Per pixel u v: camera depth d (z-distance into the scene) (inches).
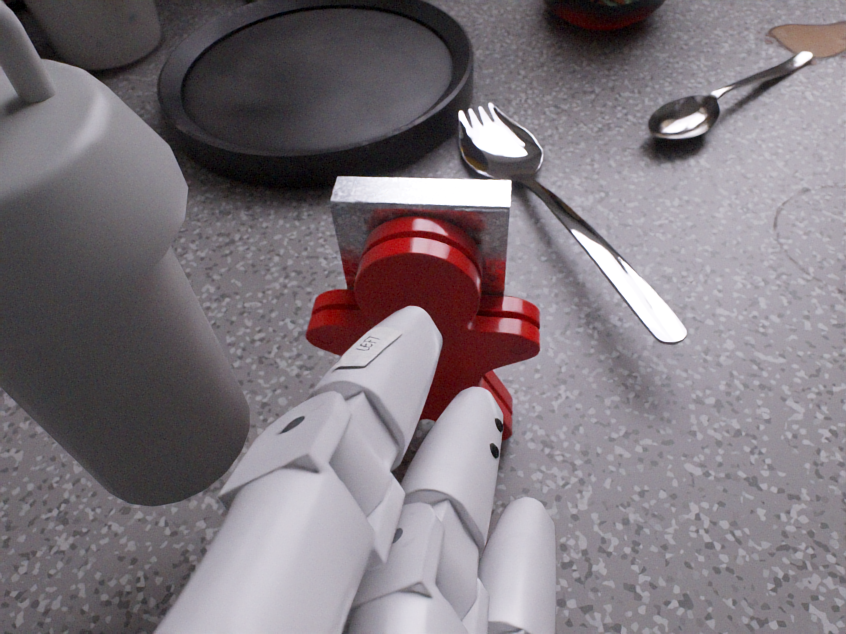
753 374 9.66
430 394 8.36
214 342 6.36
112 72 16.40
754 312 10.40
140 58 16.77
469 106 14.55
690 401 9.43
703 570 7.92
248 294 11.27
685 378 9.68
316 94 14.06
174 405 5.79
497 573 3.73
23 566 8.43
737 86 13.61
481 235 6.89
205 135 13.11
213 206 12.83
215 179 13.38
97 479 6.53
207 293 11.34
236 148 12.51
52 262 3.98
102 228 4.15
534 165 12.89
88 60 16.03
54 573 8.35
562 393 9.64
